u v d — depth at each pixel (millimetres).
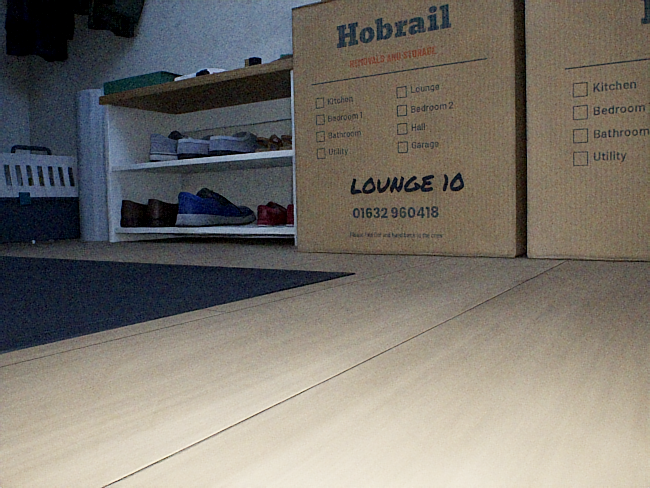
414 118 1069
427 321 475
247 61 1599
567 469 204
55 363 364
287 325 472
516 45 974
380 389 302
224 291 659
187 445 234
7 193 1878
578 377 312
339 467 212
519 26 991
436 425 250
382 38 1092
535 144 957
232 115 1865
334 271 855
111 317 510
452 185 1037
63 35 2289
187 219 1611
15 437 243
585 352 363
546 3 931
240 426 254
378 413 267
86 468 213
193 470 211
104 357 378
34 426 256
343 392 298
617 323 446
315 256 1120
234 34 1890
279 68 1397
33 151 2546
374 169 1120
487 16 984
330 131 1166
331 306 557
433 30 1036
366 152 1126
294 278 766
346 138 1147
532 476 200
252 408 277
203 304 572
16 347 400
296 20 1192
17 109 2504
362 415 265
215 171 1928
